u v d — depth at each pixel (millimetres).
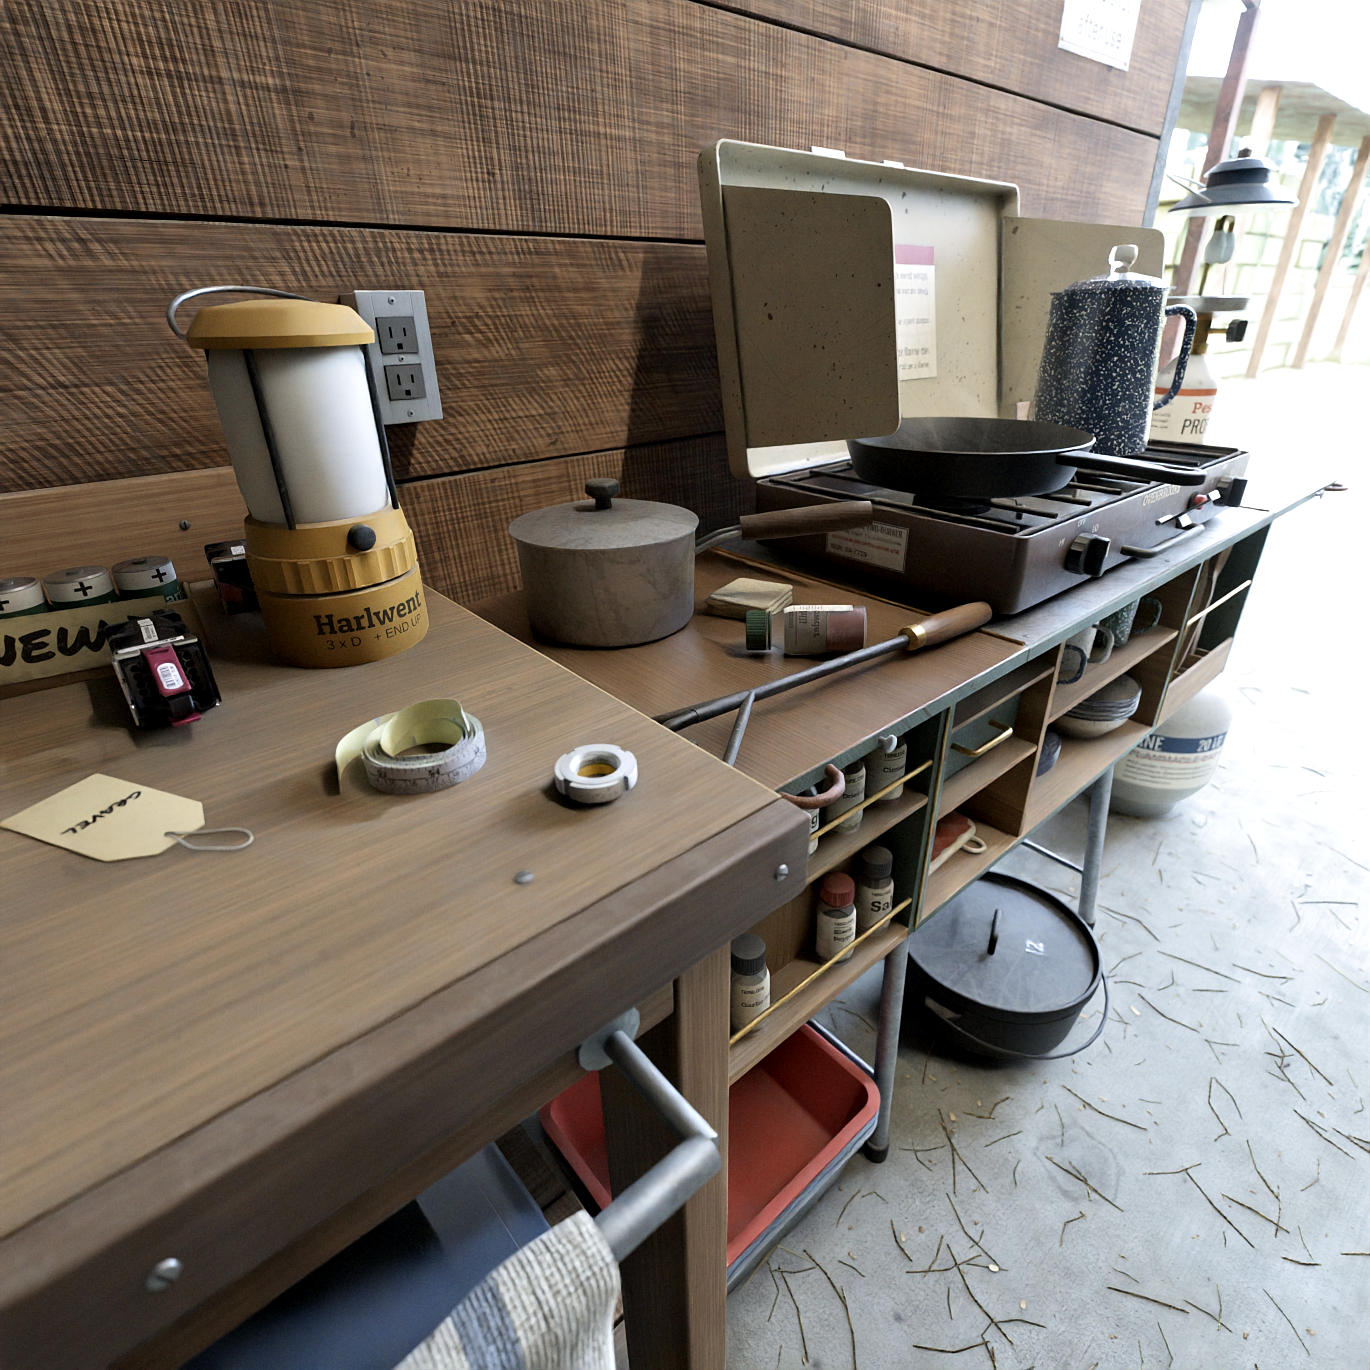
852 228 678
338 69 621
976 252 1121
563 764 360
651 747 396
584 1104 1020
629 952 287
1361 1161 1053
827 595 772
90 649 474
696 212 883
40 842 333
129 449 613
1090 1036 1238
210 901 298
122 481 601
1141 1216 994
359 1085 226
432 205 700
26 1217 194
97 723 429
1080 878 1577
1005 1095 1148
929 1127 1106
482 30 679
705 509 1044
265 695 458
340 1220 276
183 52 558
